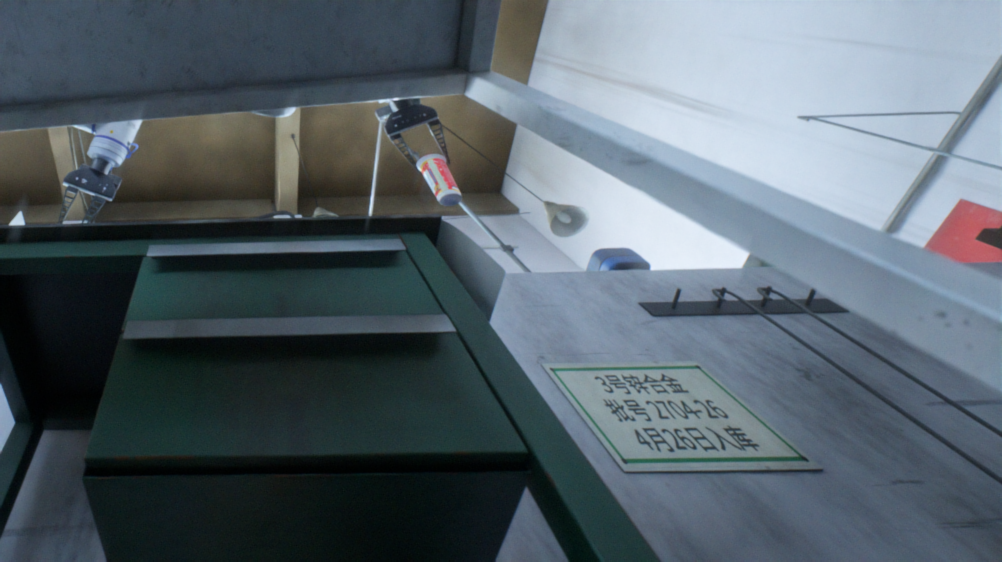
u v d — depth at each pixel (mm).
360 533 381
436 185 812
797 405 796
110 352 734
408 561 400
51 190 7008
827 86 3074
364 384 403
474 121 6459
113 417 382
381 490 355
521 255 5626
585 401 812
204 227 628
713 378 846
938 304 142
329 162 6758
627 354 909
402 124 904
